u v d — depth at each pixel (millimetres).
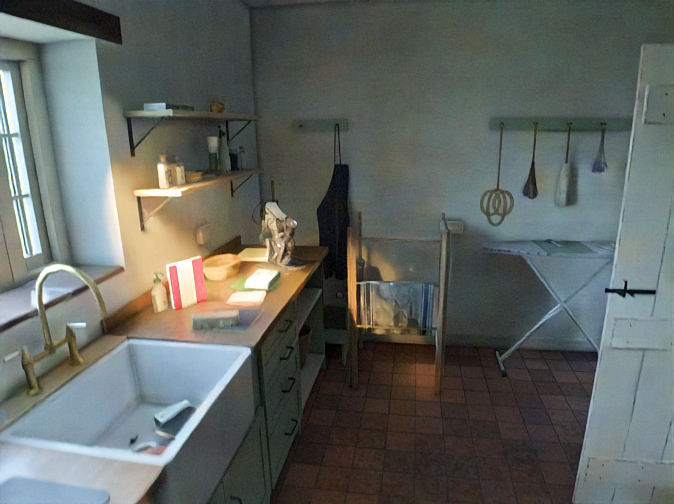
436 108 3074
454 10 2890
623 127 2900
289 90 3192
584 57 2843
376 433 2505
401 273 3433
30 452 1042
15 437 1110
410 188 3249
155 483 973
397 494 2069
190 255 2379
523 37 2869
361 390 2931
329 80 3132
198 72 2393
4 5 1204
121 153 1780
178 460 1082
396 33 2983
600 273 3200
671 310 1660
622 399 1789
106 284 1713
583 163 3020
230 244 2858
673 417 1772
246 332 1700
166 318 1835
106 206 1766
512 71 2936
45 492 915
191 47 2305
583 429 2481
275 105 3236
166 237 2138
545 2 2792
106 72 1666
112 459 1027
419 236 3334
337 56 3080
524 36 2867
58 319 1471
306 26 3057
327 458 2314
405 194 3267
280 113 3246
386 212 3324
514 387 2923
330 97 3163
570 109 2942
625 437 1831
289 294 2091
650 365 1731
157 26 1987
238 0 2883
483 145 3092
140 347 1642
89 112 1670
